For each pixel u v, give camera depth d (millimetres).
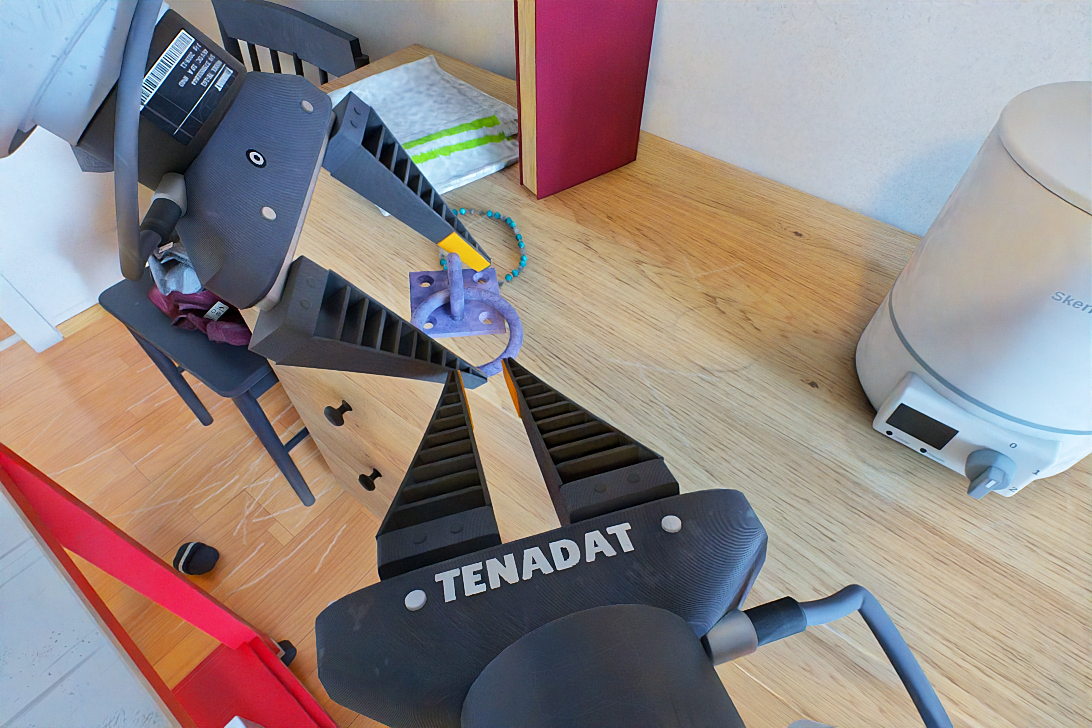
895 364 435
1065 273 313
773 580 389
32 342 1615
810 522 415
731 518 170
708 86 686
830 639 377
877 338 458
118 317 1119
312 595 1231
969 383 385
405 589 159
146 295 1152
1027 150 319
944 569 395
